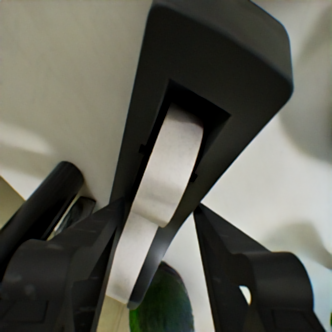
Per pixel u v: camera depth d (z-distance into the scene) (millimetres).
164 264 228
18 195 237
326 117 129
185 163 96
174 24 65
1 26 142
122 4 122
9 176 210
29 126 176
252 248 93
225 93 75
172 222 145
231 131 86
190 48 68
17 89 162
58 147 181
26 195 219
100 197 199
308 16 109
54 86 155
